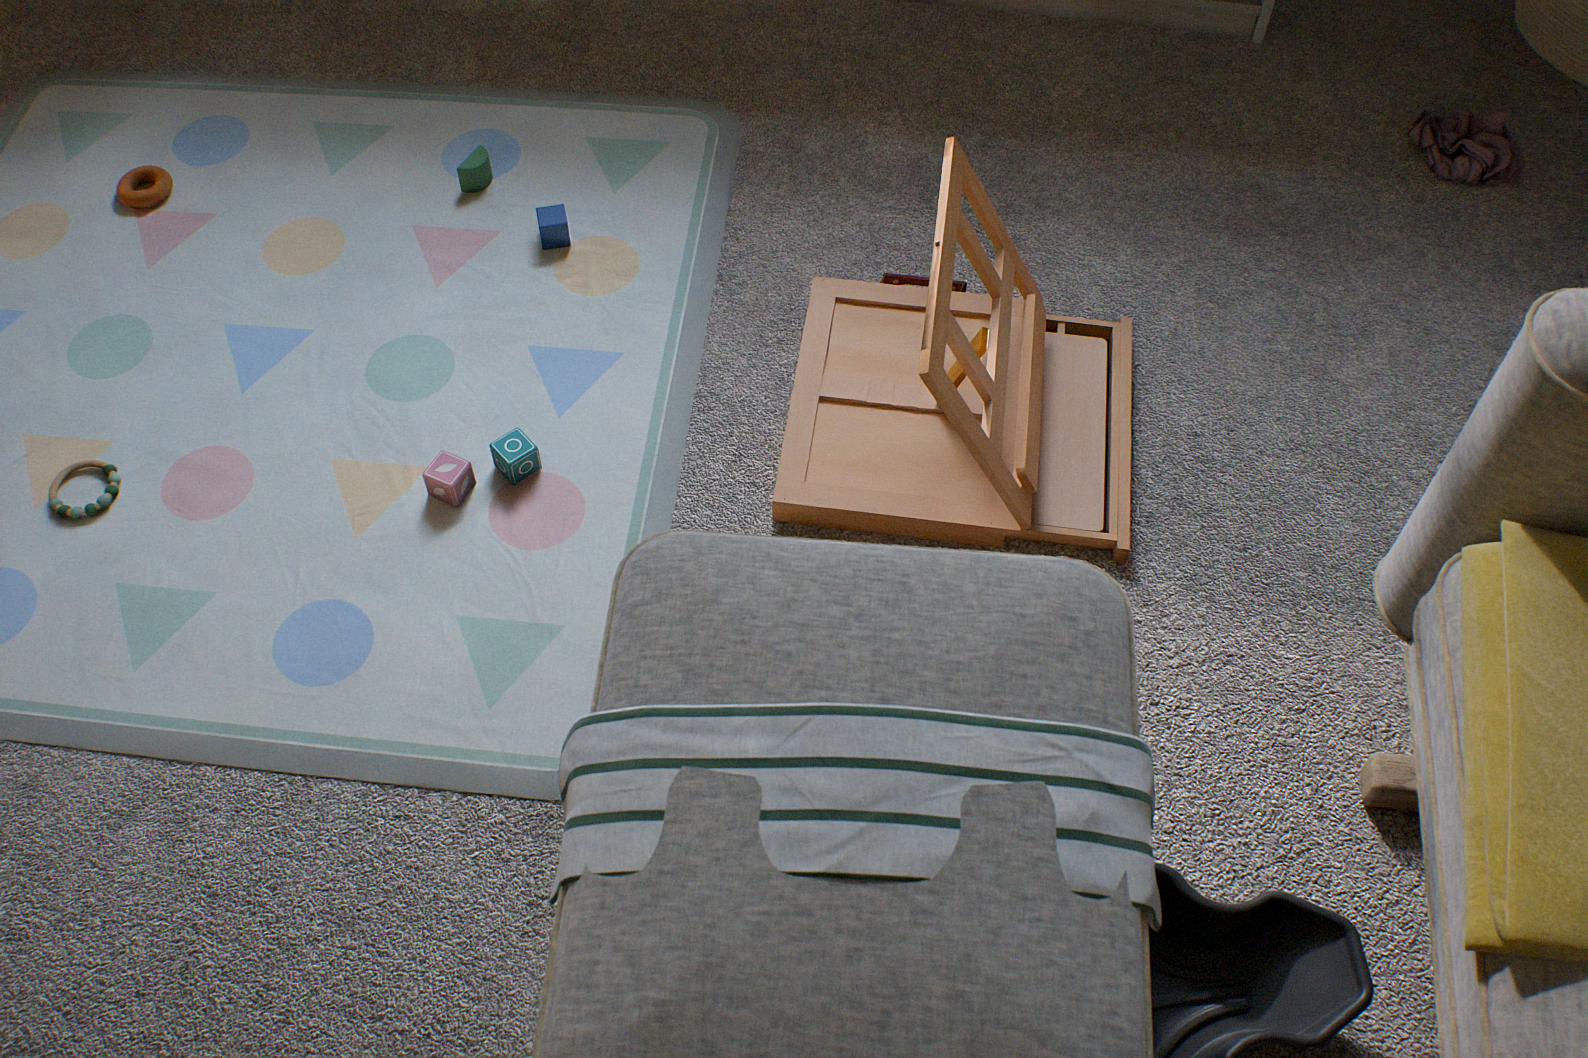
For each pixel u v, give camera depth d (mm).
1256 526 1632
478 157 1893
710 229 1880
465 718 1483
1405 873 1401
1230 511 1643
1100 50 2106
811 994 942
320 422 1697
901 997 941
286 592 1566
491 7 2155
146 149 1968
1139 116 2024
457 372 1741
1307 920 1309
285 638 1534
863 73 2069
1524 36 2143
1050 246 1876
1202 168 1965
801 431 1657
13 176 1940
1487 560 1074
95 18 2151
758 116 2015
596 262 1843
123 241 1867
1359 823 1431
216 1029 1309
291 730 1474
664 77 2062
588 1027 943
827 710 1045
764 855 991
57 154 1964
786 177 1945
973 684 1066
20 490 1641
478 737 1471
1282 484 1665
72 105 2023
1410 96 2062
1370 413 1726
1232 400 1735
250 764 1457
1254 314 1814
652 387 1729
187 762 1461
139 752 1463
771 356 1767
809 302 1768
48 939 1354
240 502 1633
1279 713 1500
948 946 956
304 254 1851
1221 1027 1303
